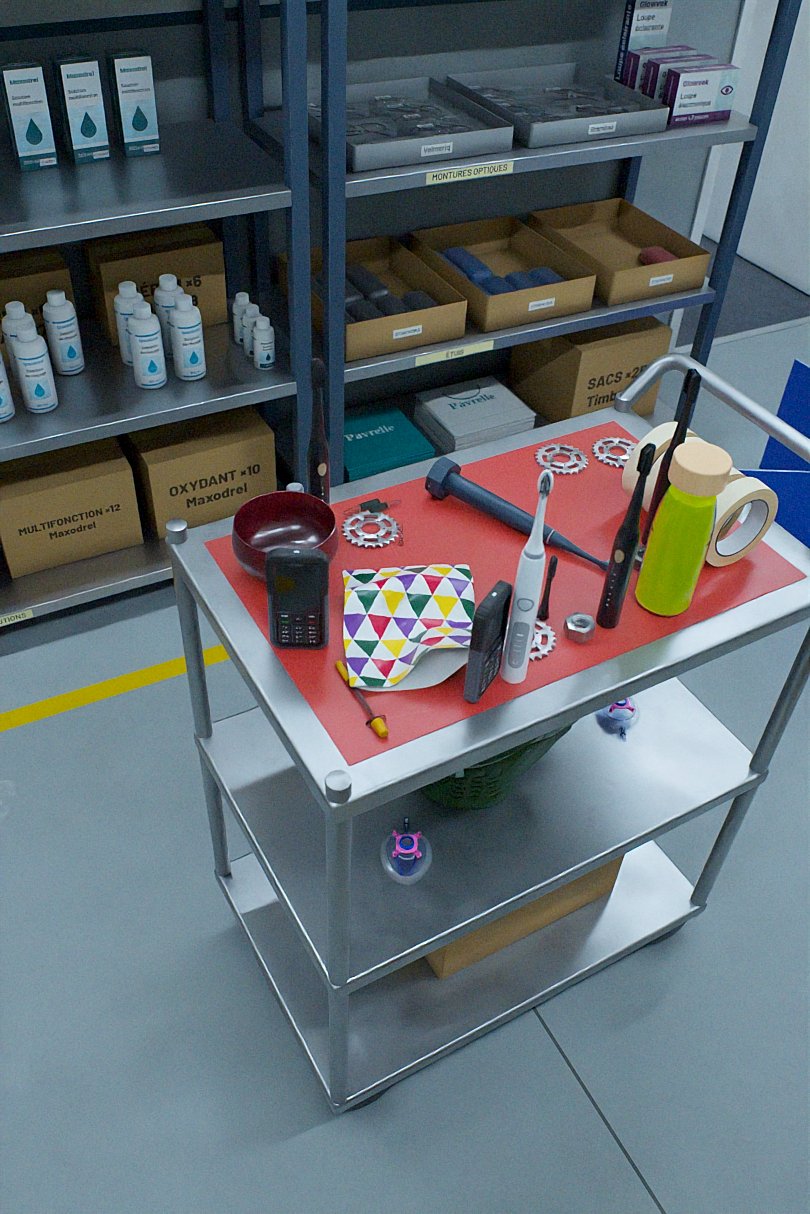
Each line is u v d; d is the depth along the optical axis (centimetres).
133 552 233.2
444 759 99.5
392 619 112.2
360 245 247.1
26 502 214.3
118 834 192.1
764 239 385.0
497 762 132.1
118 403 205.1
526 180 264.0
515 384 290.4
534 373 280.2
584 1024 169.2
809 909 187.0
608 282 243.5
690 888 171.9
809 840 198.3
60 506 218.9
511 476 134.1
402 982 157.4
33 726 210.1
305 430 223.2
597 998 172.7
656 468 122.0
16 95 179.8
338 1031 127.5
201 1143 152.6
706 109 227.1
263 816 136.1
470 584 116.6
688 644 112.7
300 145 182.1
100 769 202.9
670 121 225.2
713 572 121.7
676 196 290.9
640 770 144.7
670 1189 150.7
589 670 109.0
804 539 242.4
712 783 143.6
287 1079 160.3
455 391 276.0
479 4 228.2
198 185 187.0
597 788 142.1
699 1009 171.9
